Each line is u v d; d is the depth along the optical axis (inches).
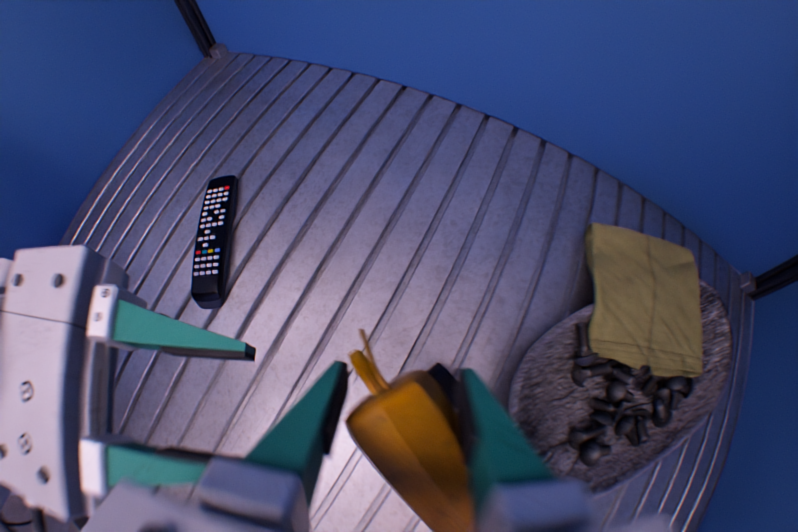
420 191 16.74
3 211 13.36
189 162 19.44
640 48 8.47
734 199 9.81
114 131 19.93
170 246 17.48
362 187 17.18
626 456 10.44
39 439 2.74
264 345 15.05
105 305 3.73
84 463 2.92
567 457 11.26
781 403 6.13
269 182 17.99
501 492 2.04
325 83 20.31
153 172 19.71
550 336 11.93
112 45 15.57
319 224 16.74
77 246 3.79
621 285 12.09
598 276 12.58
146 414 14.44
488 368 13.62
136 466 3.14
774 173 6.35
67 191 18.25
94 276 4.03
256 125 19.69
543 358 12.16
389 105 19.29
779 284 8.83
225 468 2.26
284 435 2.86
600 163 15.75
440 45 15.19
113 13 13.91
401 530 11.68
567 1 8.96
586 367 11.91
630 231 13.31
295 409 3.26
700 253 13.78
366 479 12.65
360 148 18.62
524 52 12.79
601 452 10.12
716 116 7.76
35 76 11.42
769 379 7.96
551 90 13.84
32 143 13.71
